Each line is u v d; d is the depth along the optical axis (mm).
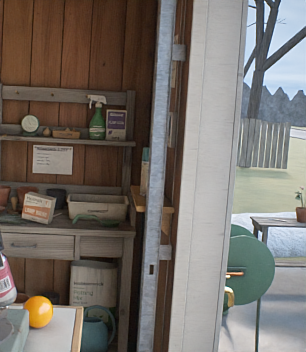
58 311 1389
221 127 1565
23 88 2601
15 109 2654
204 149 1571
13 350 996
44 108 2667
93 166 2735
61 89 2618
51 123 2682
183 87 1617
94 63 2653
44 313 1247
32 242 2188
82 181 2743
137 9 2628
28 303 1255
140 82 2688
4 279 1094
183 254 1606
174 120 1716
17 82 2634
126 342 2314
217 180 1589
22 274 2793
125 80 2680
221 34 1522
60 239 2197
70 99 2630
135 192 1918
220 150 1576
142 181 1858
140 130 2727
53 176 2726
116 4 2615
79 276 2605
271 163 12919
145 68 2679
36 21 2595
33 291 2813
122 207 2373
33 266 2792
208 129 1563
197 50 1513
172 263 1667
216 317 1663
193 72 1522
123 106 2700
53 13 2596
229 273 2212
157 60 1558
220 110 1557
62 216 2416
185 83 1580
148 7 2632
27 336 1224
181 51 1584
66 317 1354
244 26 1525
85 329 2388
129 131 2666
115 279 2642
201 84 1530
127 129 2664
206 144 1569
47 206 2219
